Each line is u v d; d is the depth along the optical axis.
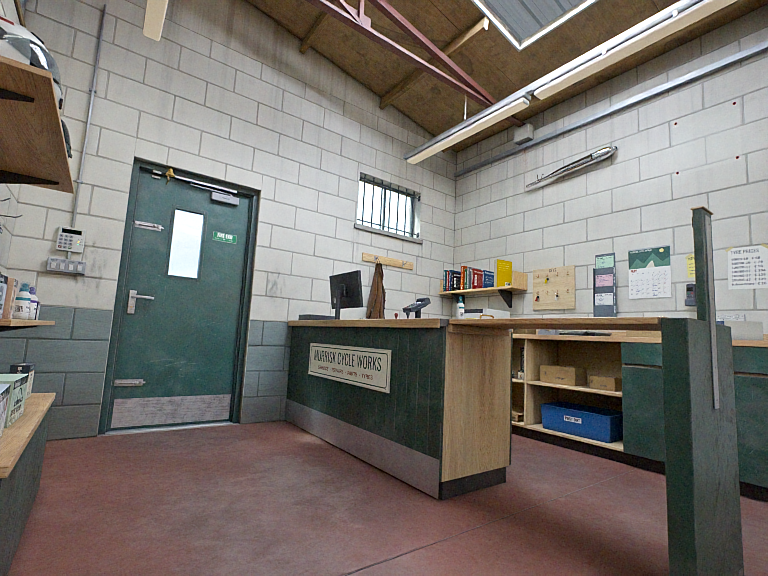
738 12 2.857
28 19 2.668
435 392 2.035
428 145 4.021
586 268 3.609
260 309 3.487
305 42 3.766
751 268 2.680
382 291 4.140
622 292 3.334
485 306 4.511
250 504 1.797
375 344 2.521
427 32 3.531
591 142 3.700
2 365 2.484
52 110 1.203
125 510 1.676
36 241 2.619
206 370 3.297
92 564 1.289
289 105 3.783
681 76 3.153
